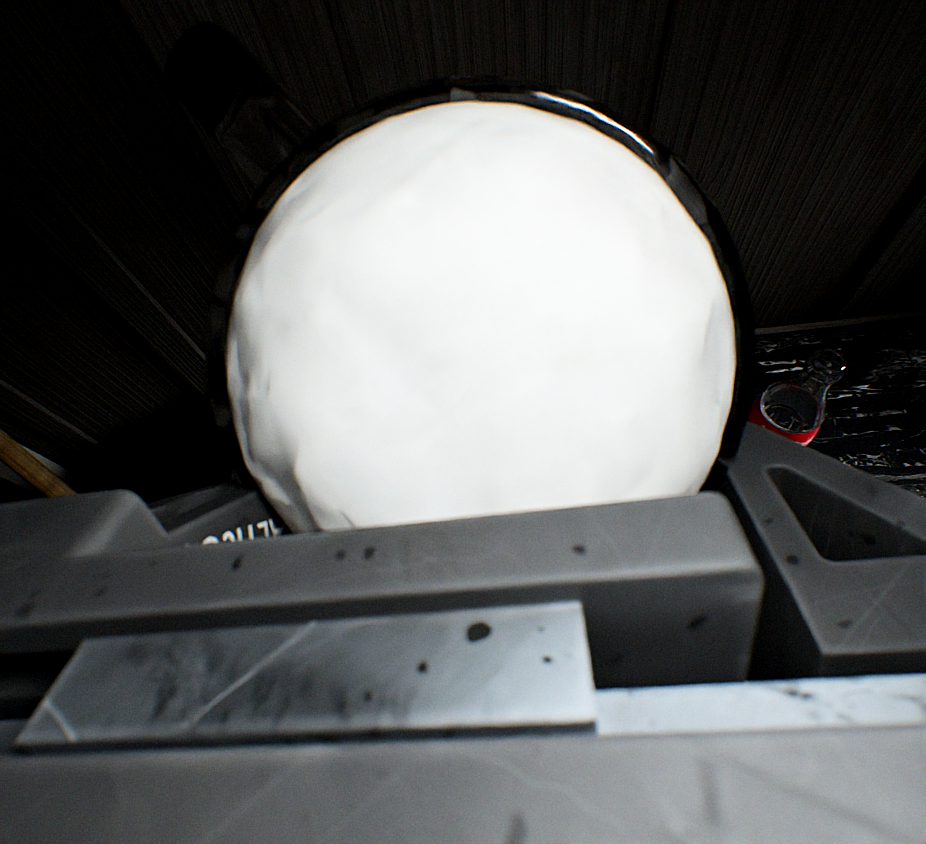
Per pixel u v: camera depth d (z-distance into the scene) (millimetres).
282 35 342
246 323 68
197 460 860
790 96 399
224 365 76
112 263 494
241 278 70
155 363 638
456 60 366
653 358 61
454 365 62
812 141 432
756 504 72
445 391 63
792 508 78
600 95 392
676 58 366
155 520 59
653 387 62
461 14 343
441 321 60
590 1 340
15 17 332
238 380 72
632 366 61
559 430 62
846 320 583
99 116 386
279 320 64
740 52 371
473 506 65
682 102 392
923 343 559
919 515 65
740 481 76
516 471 63
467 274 59
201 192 443
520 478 64
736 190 469
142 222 466
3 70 357
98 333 587
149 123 392
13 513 57
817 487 73
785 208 488
